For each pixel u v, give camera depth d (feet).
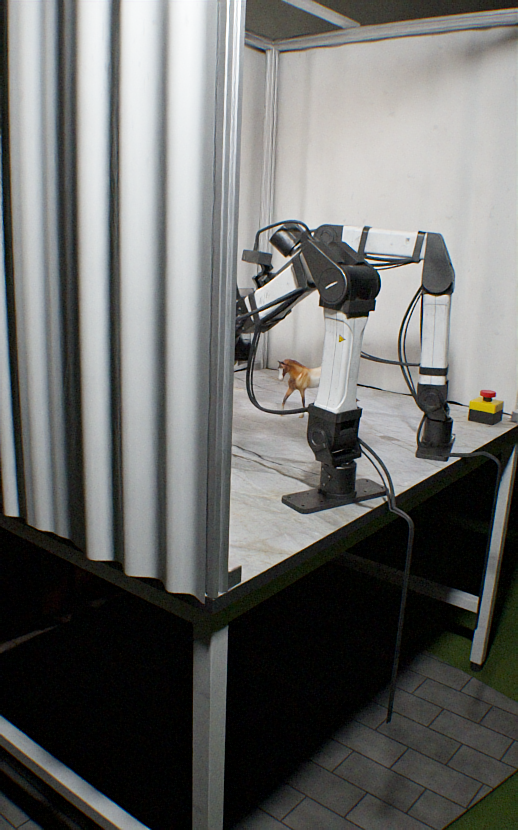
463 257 6.268
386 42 6.239
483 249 6.094
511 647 7.169
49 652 6.765
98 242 2.870
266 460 4.759
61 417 3.307
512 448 6.095
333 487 4.021
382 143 6.480
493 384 6.349
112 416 3.073
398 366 6.829
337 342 3.837
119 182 2.693
